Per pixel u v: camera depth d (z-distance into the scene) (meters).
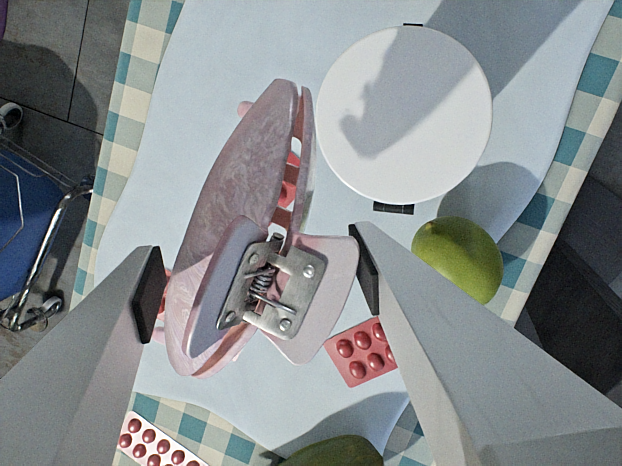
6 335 1.671
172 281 0.160
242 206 0.143
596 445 0.067
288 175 0.168
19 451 0.079
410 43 0.209
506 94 0.386
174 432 0.523
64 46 1.406
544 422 0.076
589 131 0.381
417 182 0.221
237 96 0.431
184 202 0.463
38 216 1.273
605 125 0.379
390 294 0.117
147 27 0.436
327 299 0.143
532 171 0.393
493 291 0.372
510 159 0.395
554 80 0.377
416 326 0.102
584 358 0.612
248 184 0.143
